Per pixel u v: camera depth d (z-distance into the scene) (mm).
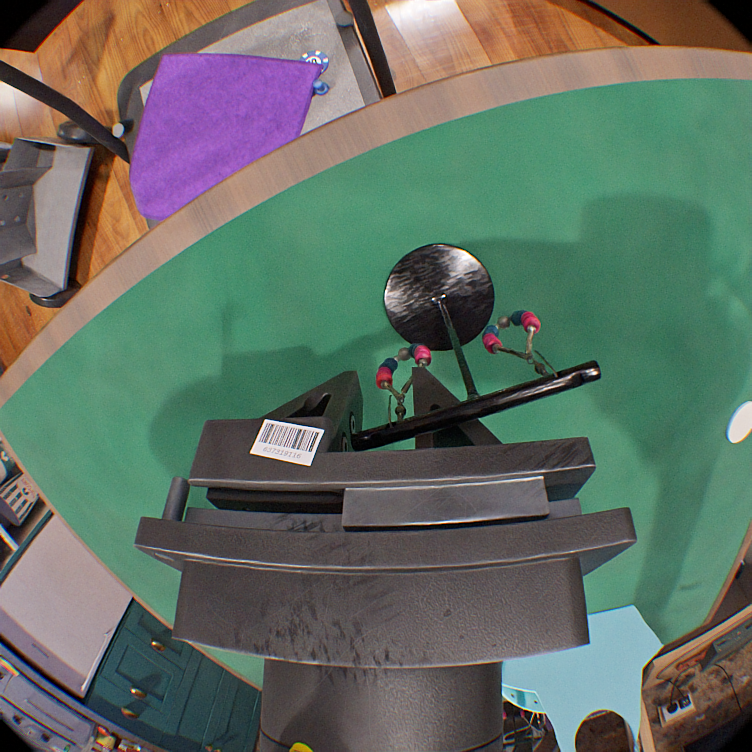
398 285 195
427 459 75
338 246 192
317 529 76
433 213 181
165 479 275
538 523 63
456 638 55
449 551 63
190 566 68
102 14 544
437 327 204
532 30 602
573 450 72
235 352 222
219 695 1502
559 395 221
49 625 897
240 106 381
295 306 208
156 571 345
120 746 982
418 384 121
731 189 148
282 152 172
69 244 788
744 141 129
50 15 151
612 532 59
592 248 181
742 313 183
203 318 213
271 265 198
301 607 62
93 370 235
